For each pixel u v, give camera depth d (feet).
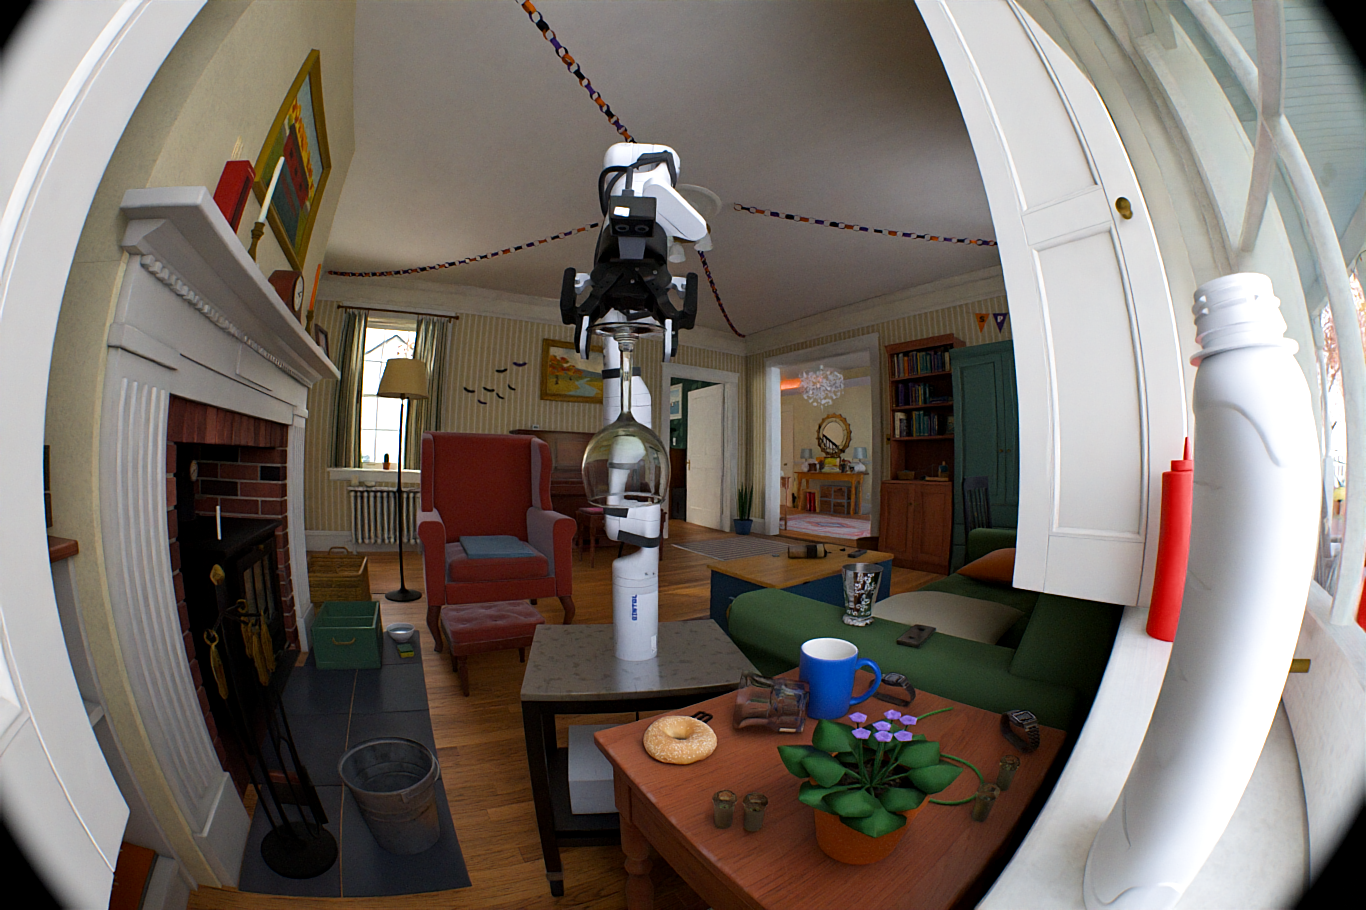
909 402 13.280
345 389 11.785
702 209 9.585
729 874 0.869
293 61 2.437
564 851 2.566
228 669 2.535
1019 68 1.287
